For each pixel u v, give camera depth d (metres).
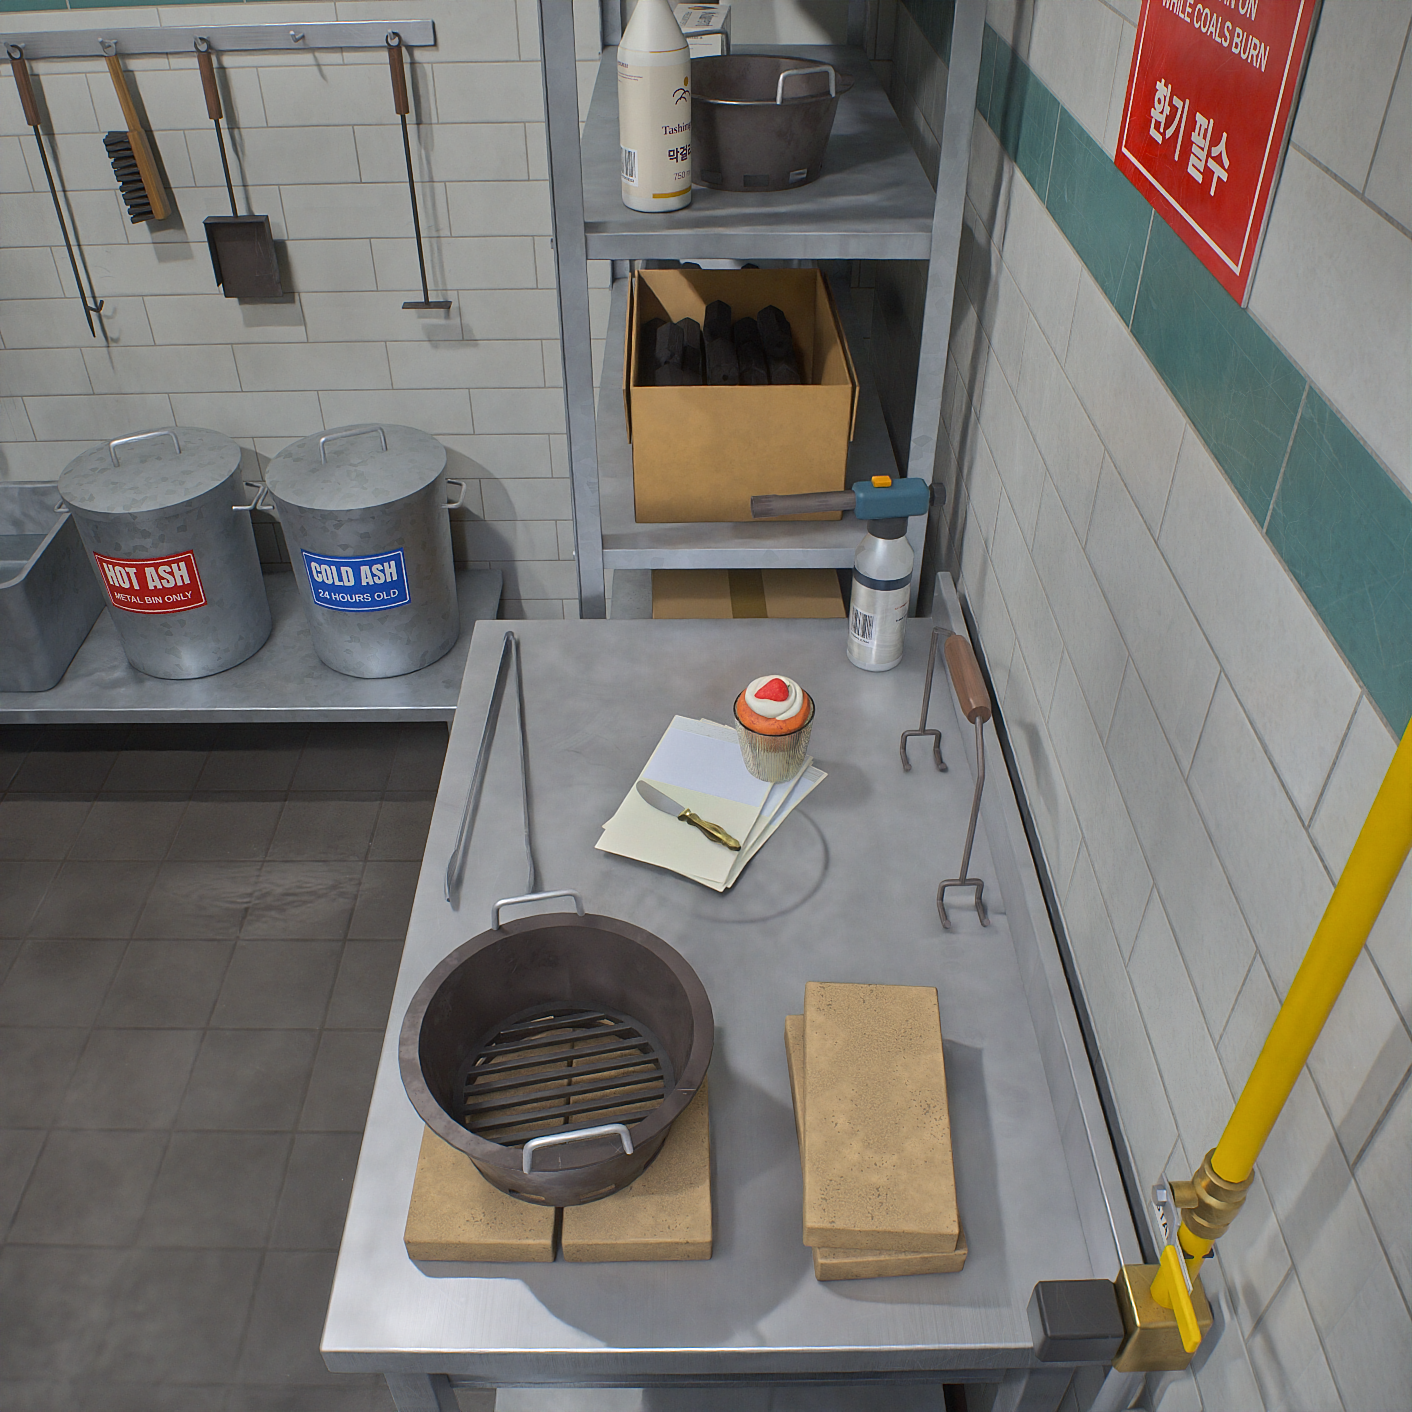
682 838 1.321
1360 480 0.646
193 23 2.095
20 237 2.316
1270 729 0.754
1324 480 0.684
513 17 2.100
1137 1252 0.911
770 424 1.591
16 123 2.189
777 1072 1.117
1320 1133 0.688
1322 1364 0.679
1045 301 1.232
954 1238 0.936
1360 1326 0.640
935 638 1.342
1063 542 1.183
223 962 2.294
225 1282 1.829
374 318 2.427
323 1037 2.168
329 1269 1.847
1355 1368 0.644
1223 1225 0.730
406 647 2.421
